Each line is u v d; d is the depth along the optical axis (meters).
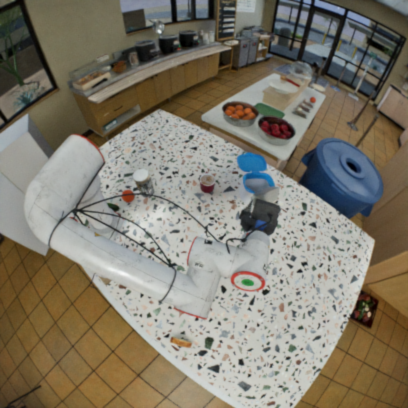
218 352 0.643
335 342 0.617
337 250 0.854
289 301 0.743
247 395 0.534
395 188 1.447
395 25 1.664
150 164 1.146
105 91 1.833
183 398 1.075
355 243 0.867
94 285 1.568
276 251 0.866
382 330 1.206
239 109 1.348
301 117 1.423
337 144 1.326
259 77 3.823
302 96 1.654
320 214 0.966
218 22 2.570
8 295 1.396
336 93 3.795
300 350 0.622
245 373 0.589
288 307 0.729
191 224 0.942
